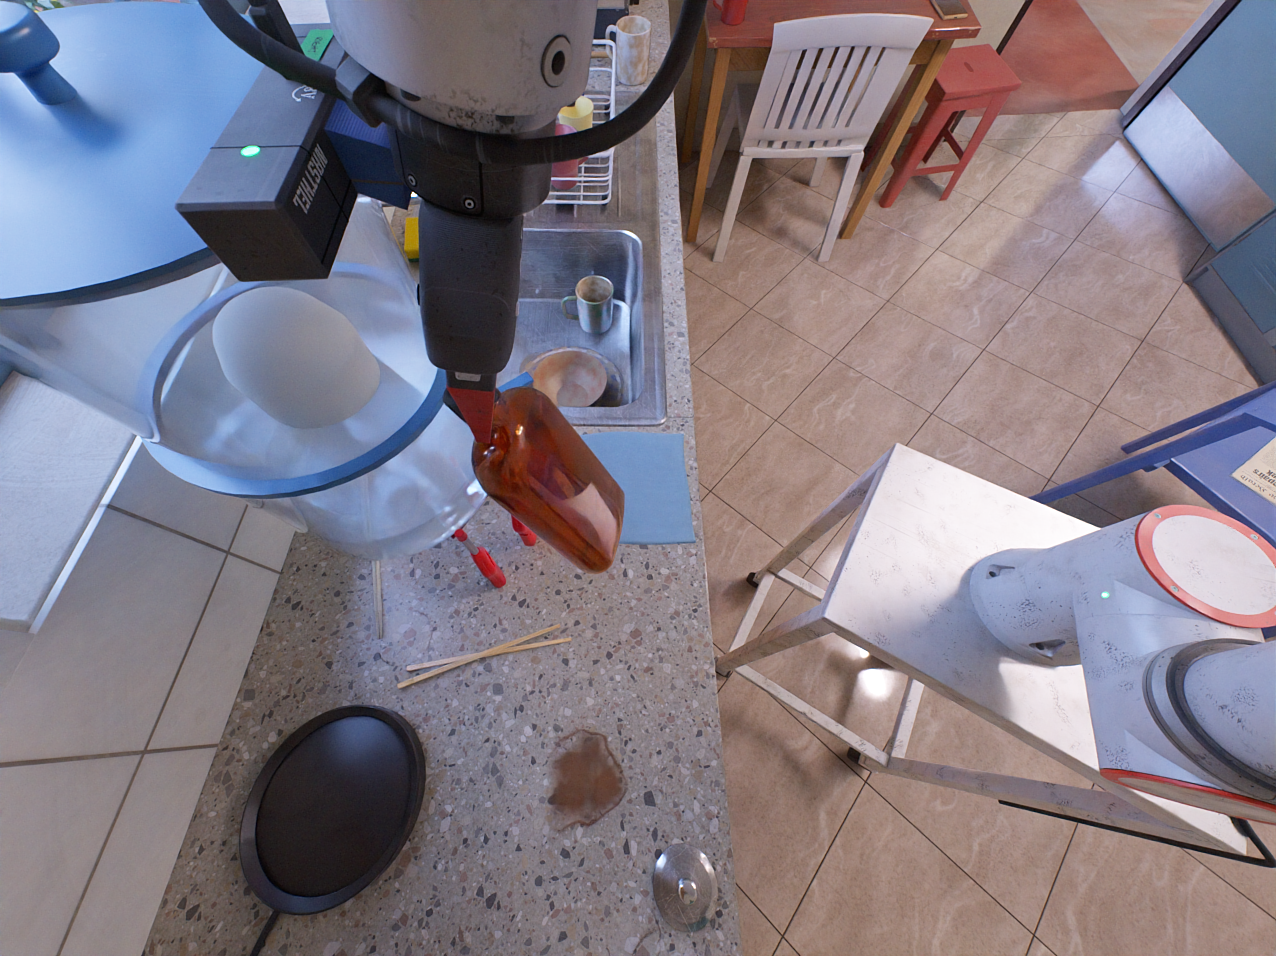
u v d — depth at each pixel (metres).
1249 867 1.302
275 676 0.633
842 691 1.451
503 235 0.186
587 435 0.790
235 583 0.613
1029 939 1.232
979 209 2.383
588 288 1.080
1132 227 2.312
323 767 0.576
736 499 1.720
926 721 1.422
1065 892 1.270
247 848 0.543
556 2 0.137
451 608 0.668
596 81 1.242
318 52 0.195
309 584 0.683
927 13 1.659
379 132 0.184
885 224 2.348
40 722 0.425
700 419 1.870
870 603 0.683
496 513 0.730
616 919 0.531
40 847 0.430
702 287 2.180
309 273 0.166
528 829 0.562
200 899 0.541
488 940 0.524
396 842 0.542
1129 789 0.597
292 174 0.156
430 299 0.185
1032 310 2.104
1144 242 2.270
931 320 2.086
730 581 1.589
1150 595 0.499
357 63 0.155
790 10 1.683
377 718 0.599
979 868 1.285
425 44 0.136
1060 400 1.906
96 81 0.261
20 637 0.409
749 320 2.093
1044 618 0.609
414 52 0.138
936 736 1.406
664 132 1.154
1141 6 3.130
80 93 0.256
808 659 1.488
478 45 0.136
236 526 0.612
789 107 1.756
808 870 1.275
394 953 0.521
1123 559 0.514
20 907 0.420
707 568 1.608
